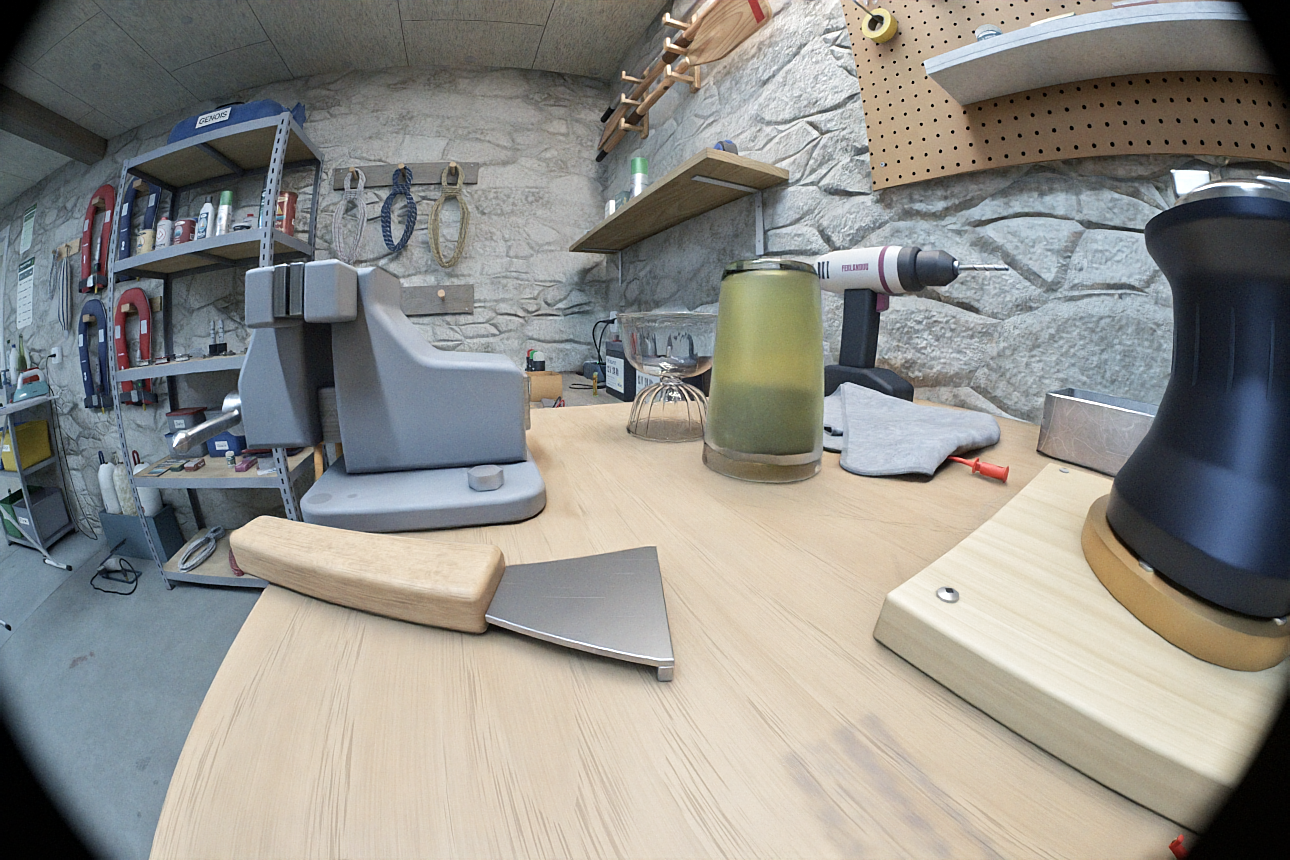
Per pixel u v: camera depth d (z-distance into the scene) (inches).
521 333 68.46
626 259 62.67
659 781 2.39
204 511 47.19
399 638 3.82
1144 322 7.79
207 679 21.97
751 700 3.27
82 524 28.18
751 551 6.24
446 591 4.00
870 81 18.53
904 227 20.00
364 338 7.07
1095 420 7.35
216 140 30.01
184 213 38.01
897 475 9.14
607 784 2.35
